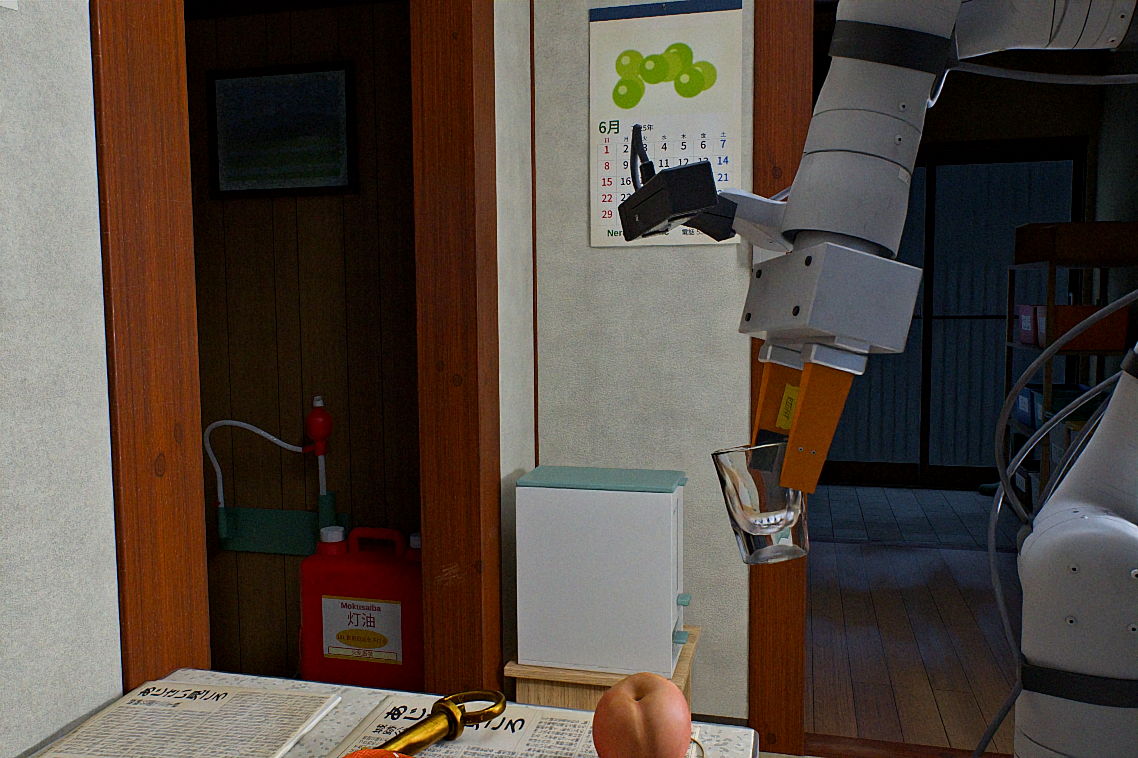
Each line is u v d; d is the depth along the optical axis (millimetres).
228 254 2445
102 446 866
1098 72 4752
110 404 873
